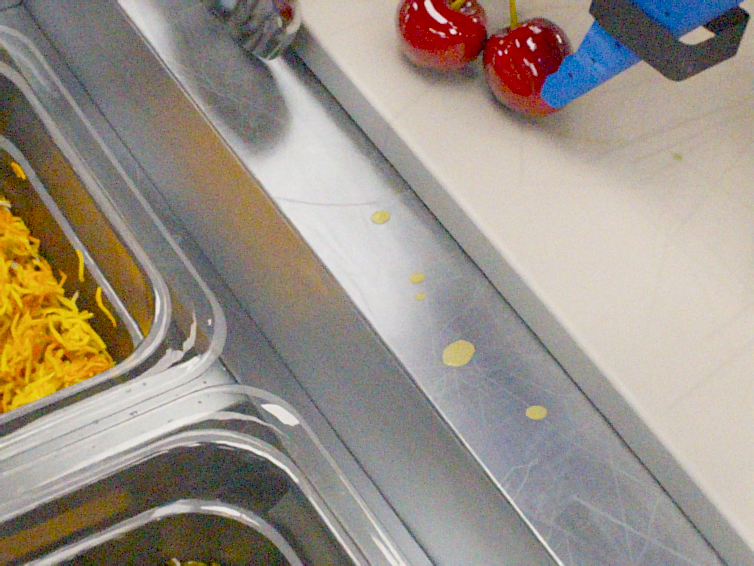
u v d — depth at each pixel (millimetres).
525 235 421
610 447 400
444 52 438
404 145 438
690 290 416
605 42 398
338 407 450
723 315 412
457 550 420
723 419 391
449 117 444
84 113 521
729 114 460
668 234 427
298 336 455
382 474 442
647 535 385
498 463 393
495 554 403
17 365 500
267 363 469
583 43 404
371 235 433
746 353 405
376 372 422
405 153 440
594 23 398
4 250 536
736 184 442
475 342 415
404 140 438
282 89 463
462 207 425
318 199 439
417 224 438
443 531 423
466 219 425
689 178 441
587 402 408
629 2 386
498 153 438
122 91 501
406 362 409
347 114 460
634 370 397
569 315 406
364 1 469
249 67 467
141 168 510
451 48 438
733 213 435
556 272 414
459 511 411
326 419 460
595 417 405
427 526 430
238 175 450
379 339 413
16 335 498
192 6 480
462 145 438
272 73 467
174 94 467
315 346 448
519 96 435
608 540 383
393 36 461
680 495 388
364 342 421
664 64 382
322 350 445
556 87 418
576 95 417
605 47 399
